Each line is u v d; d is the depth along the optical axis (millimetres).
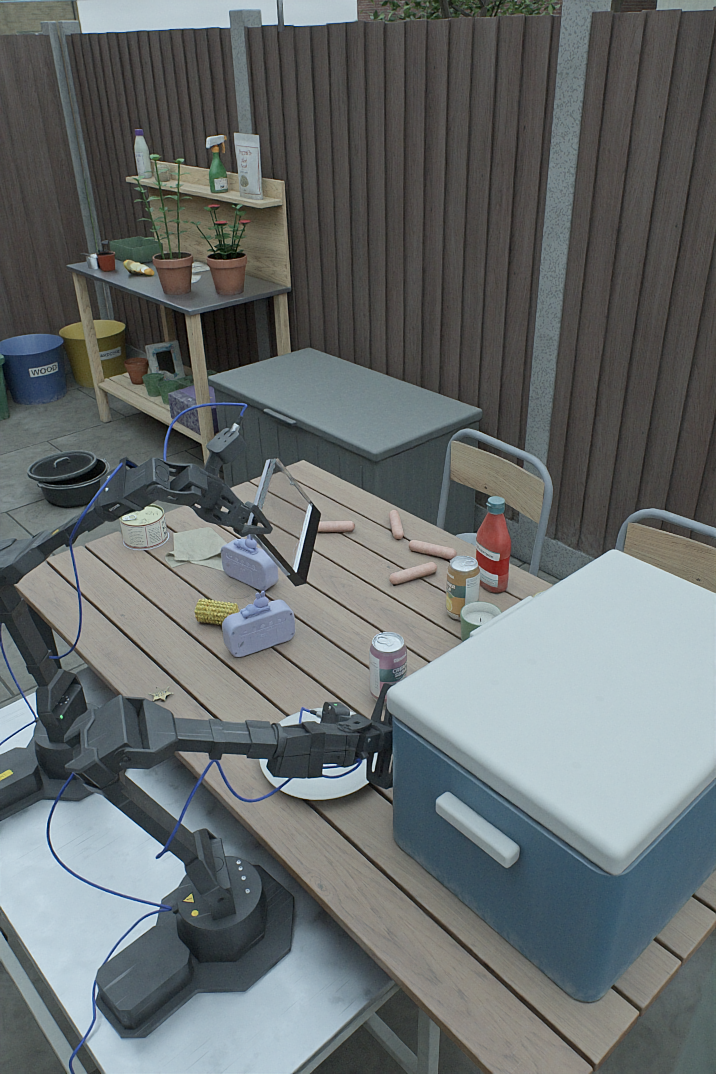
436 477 3039
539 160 2577
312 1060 1109
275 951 1218
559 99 2455
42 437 4379
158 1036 1127
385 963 1076
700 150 2218
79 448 4253
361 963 1209
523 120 2579
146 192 4380
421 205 2999
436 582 1819
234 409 3373
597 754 991
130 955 1169
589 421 2786
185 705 1499
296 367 3486
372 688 1479
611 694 1081
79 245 4955
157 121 4067
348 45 3001
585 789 946
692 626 1200
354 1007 1155
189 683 1550
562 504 3013
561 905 975
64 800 1480
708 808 1030
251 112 3519
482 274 2903
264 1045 1114
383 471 2834
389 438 2852
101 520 1257
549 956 1031
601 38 2302
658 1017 1743
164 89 3927
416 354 3294
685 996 1780
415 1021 1747
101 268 4010
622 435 2718
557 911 985
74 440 4340
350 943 1237
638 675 1111
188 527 2047
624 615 1226
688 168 2249
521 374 2931
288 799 1309
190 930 1184
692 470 2566
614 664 1132
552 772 969
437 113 2808
